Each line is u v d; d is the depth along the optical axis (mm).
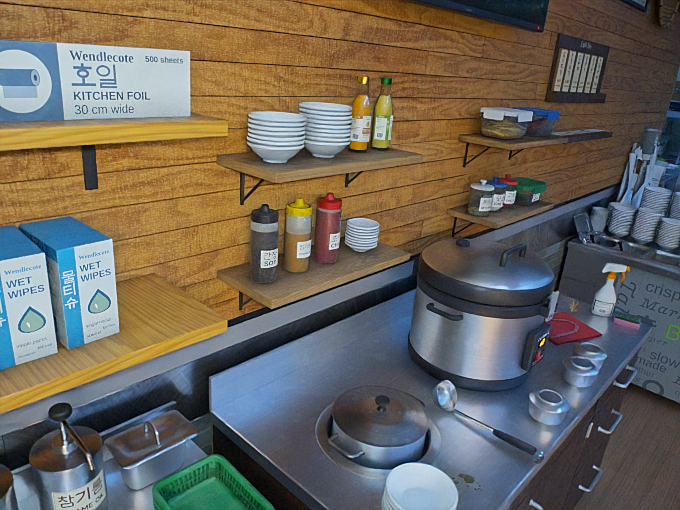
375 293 1851
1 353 747
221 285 1280
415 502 1010
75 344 826
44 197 919
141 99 770
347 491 1139
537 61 2156
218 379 1344
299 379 1525
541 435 1367
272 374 1494
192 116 838
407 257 1470
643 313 2997
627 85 3140
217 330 947
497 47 1889
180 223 1141
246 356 1469
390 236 1753
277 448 1249
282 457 1222
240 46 1116
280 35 1182
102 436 1136
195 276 1214
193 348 1320
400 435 1227
